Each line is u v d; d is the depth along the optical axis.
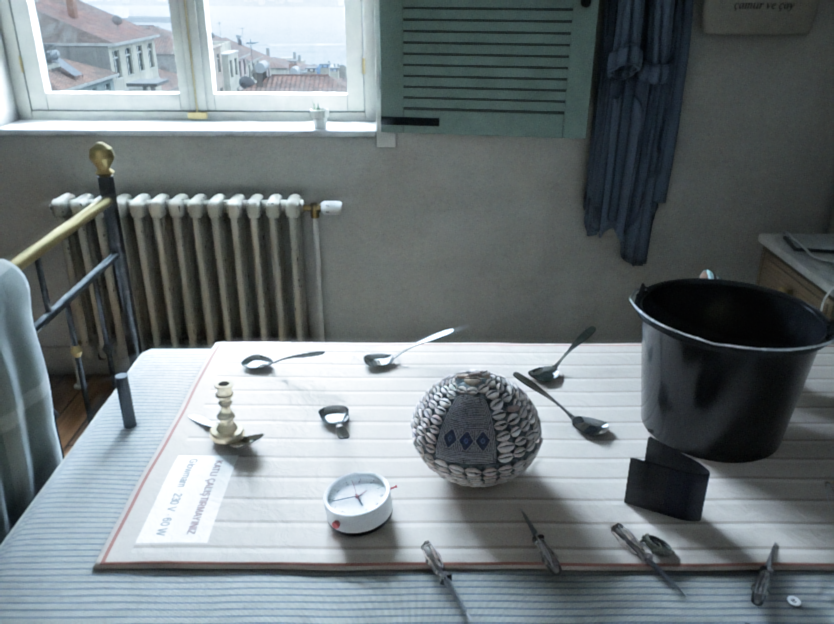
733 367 1.158
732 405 1.192
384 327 2.600
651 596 0.980
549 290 2.548
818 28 2.209
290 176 2.379
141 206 2.276
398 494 1.168
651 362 1.273
